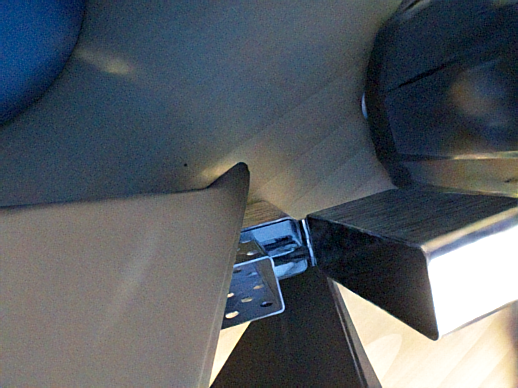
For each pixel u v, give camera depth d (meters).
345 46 0.112
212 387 0.074
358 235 0.081
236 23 0.106
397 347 0.125
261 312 0.061
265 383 0.065
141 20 0.102
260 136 0.111
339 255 0.080
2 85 0.078
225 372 0.075
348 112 0.114
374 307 0.122
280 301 0.061
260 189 0.112
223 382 0.073
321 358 0.061
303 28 0.110
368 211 0.065
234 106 0.109
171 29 0.104
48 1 0.076
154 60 0.104
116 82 0.103
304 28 0.110
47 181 0.102
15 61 0.076
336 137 0.114
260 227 0.078
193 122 0.107
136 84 0.104
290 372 0.063
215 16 0.105
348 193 0.117
